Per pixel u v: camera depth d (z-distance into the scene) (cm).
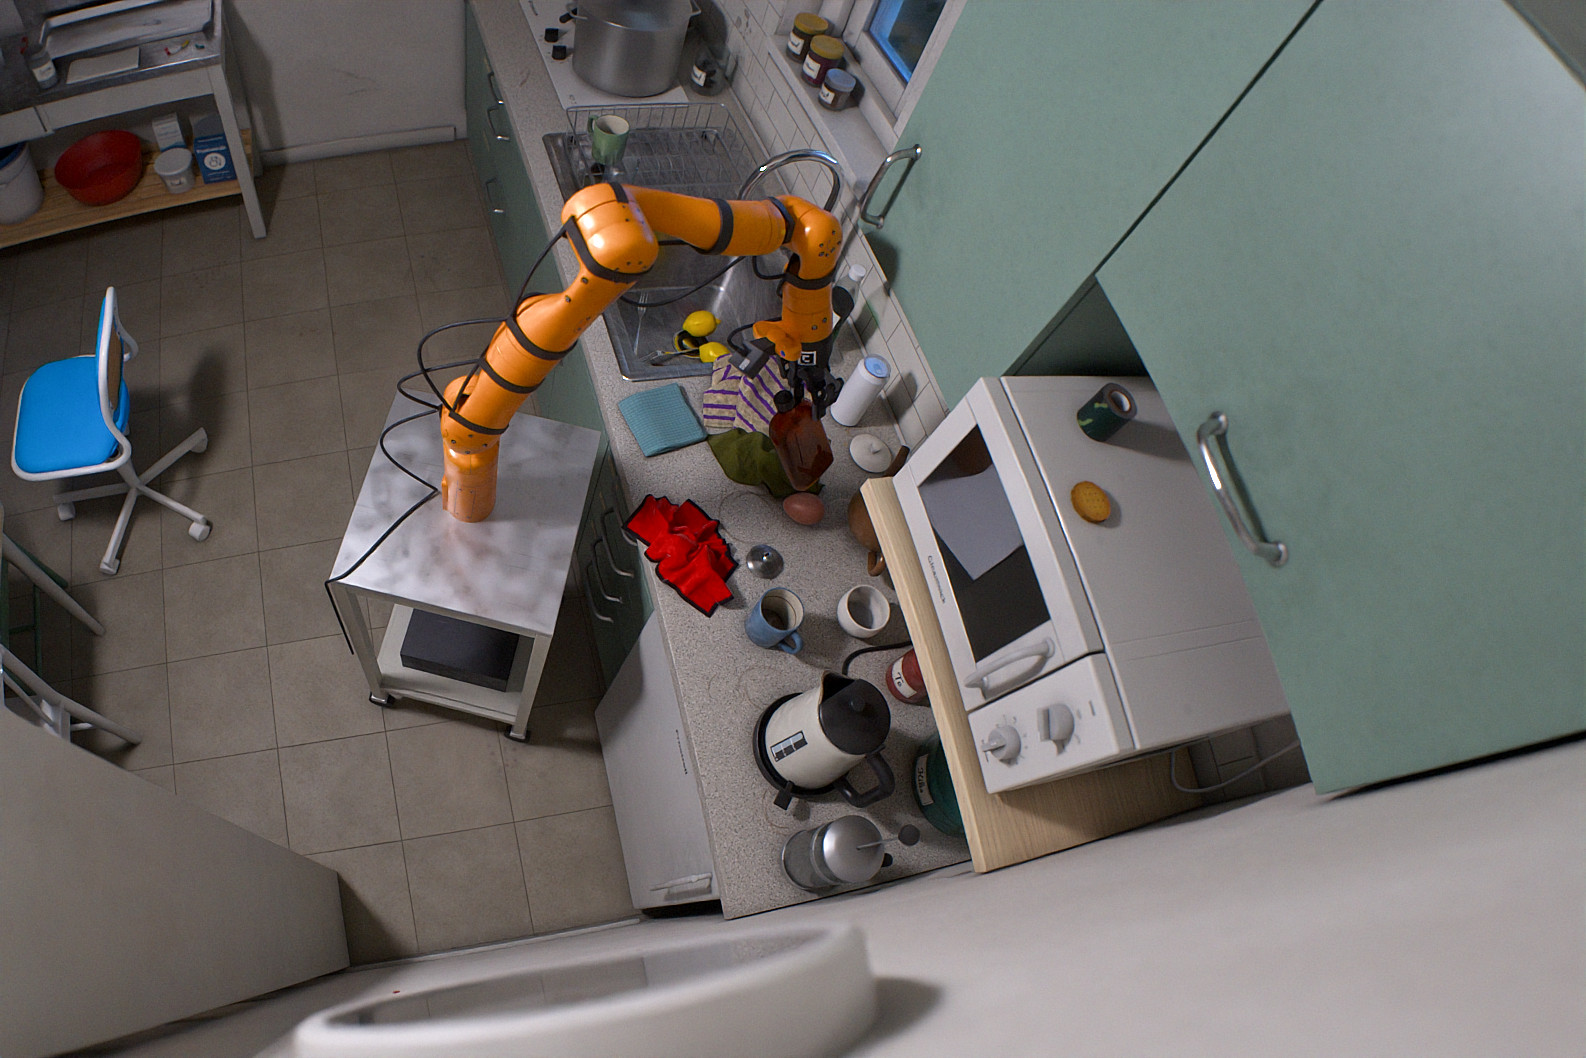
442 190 289.6
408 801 225.0
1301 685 52.4
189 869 95.5
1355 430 43.7
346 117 280.4
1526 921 12.7
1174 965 23.2
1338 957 17.0
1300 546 50.7
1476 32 26.0
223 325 271.3
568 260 167.0
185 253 281.9
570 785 226.1
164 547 246.9
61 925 60.1
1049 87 63.9
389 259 279.1
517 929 215.3
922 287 95.1
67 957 59.9
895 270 99.8
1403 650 42.6
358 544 150.7
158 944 80.4
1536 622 32.2
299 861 168.2
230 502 251.0
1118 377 81.7
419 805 224.7
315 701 233.0
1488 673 36.0
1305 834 39.9
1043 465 77.7
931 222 89.5
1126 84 54.9
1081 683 73.3
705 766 136.2
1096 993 23.4
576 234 85.5
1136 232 59.8
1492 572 34.9
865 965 30.0
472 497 142.8
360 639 177.7
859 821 114.2
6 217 255.2
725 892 130.6
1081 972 27.1
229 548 246.5
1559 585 30.3
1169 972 22.6
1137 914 34.8
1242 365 52.7
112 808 75.2
